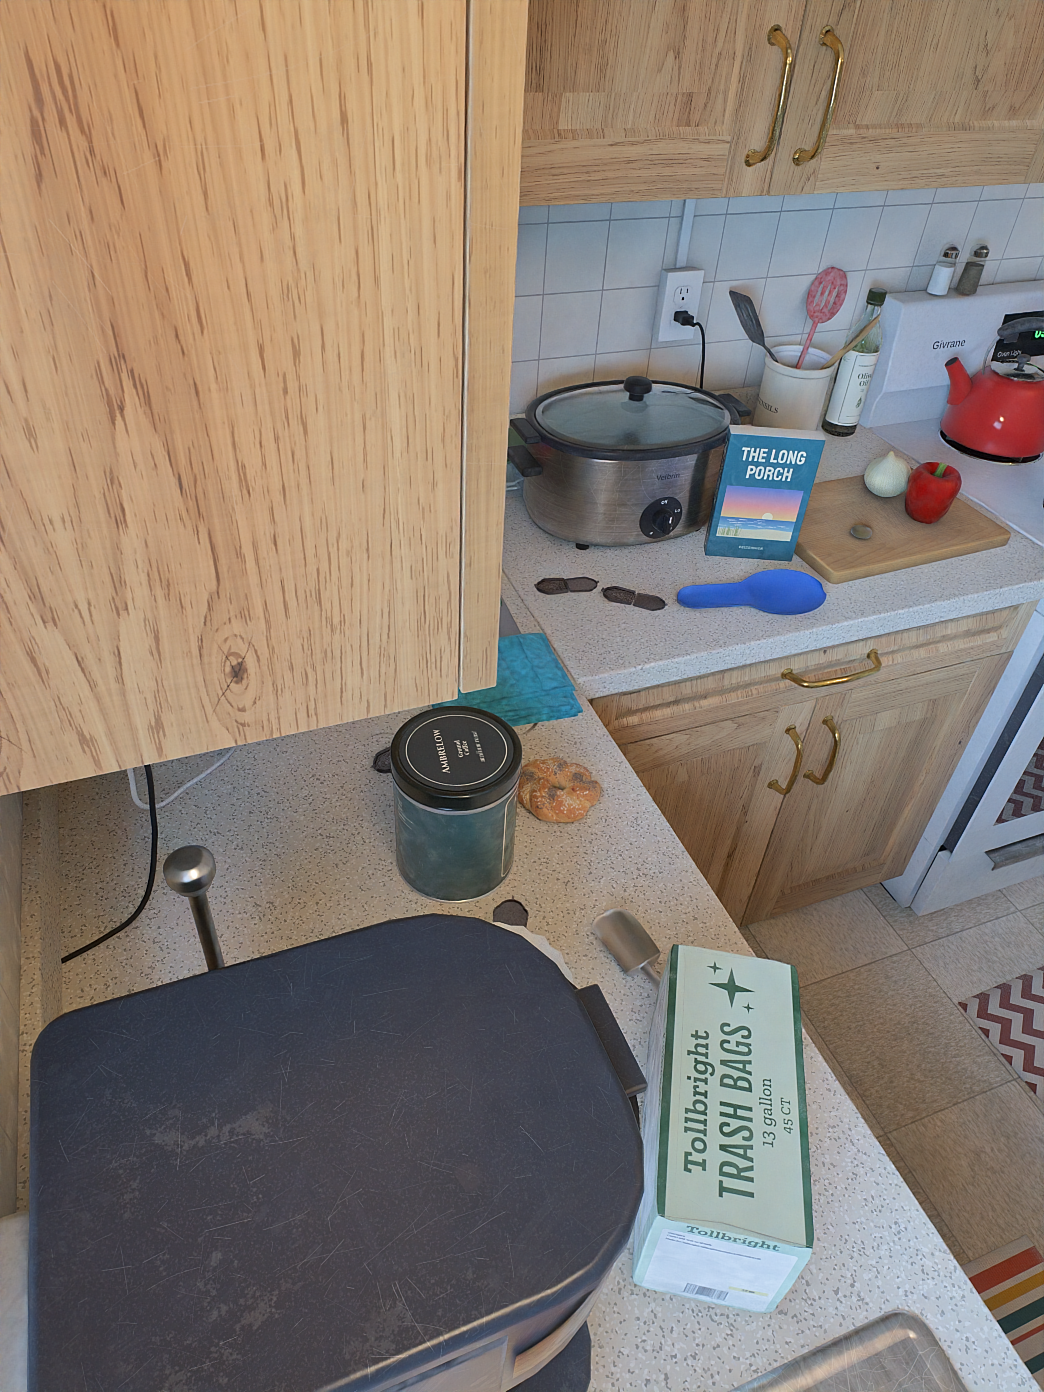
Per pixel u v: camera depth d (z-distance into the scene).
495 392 0.349
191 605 0.355
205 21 0.249
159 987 0.472
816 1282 0.695
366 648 0.399
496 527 0.387
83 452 0.306
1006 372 1.726
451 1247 0.388
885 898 2.117
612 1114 0.433
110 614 0.345
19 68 0.241
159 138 0.261
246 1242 0.385
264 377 0.312
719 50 1.103
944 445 1.818
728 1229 0.605
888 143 1.252
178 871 0.597
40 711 0.360
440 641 0.412
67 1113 0.421
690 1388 0.642
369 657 0.403
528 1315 0.375
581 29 1.034
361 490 0.352
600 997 0.489
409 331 0.321
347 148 0.280
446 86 0.279
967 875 1.977
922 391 1.852
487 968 0.489
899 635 1.490
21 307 0.274
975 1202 1.626
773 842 1.735
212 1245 0.384
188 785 1.032
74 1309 0.365
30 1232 0.386
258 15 0.253
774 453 1.348
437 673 0.423
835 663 1.464
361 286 0.306
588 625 1.307
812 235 1.655
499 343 0.337
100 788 1.028
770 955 1.985
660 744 1.426
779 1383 0.644
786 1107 0.667
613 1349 0.657
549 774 1.047
